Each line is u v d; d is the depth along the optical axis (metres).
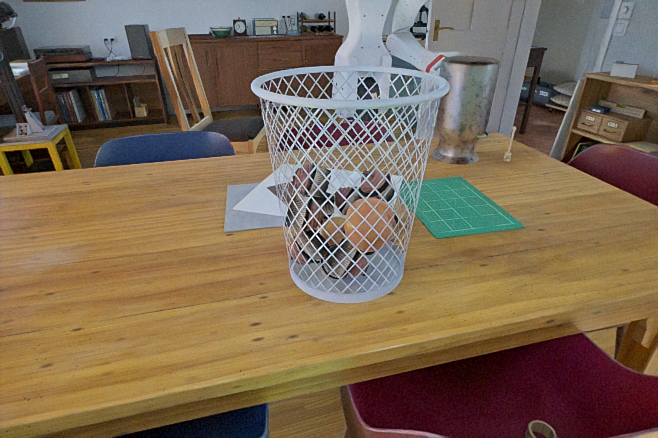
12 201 1.016
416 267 0.755
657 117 2.344
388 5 1.438
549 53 5.221
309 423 1.284
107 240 0.847
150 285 0.712
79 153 3.592
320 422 1.287
